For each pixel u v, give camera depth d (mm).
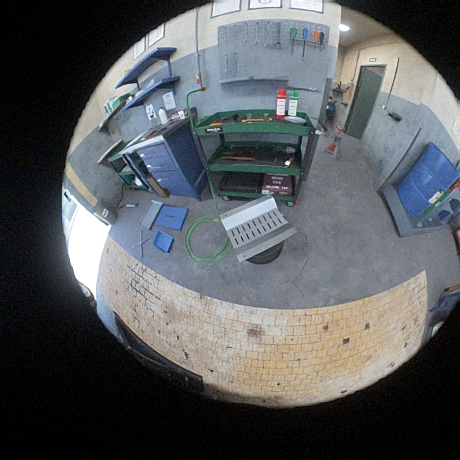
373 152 1699
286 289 817
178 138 790
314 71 523
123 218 1008
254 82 642
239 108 849
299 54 423
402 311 463
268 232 679
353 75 1577
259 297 770
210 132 632
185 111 727
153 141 570
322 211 1268
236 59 452
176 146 794
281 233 635
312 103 767
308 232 1125
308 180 1537
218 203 1281
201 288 757
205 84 622
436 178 513
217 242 1028
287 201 1164
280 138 1089
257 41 343
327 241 1069
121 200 1182
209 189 1396
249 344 497
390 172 1170
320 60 444
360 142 2079
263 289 813
